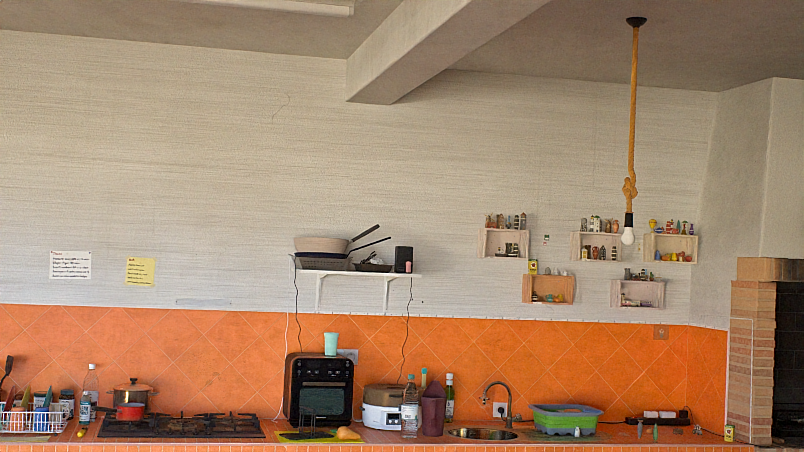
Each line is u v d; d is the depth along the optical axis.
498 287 5.947
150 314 5.496
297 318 5.674
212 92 5.602
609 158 6.118
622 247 6.126
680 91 6.231
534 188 6.009
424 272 5.850
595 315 6.079
